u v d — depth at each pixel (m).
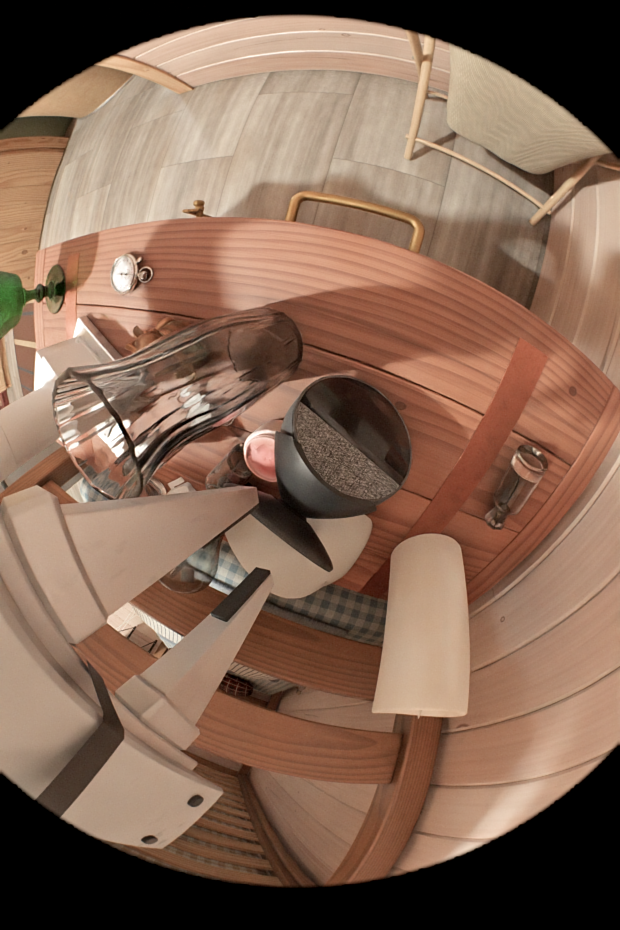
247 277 0.228
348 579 0.411
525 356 0.183
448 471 0.269
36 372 0.265
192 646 0.068
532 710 0.132
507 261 0.433
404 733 0.255
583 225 0.173
